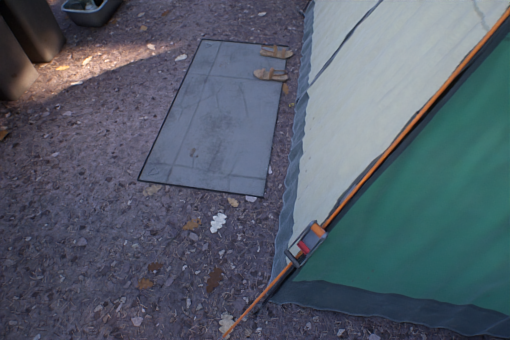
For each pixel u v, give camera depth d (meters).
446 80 0.587
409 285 0.846
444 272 0.795
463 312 0.875
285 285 0.900
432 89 0.607
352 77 0.991
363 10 1.132
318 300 0.935
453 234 0.736
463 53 0.571
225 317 0.962
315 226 0.665
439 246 0.761
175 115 1.484
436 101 1.525
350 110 0.900
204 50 1.793
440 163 0.652
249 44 1.825
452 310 0.867
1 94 1.515
